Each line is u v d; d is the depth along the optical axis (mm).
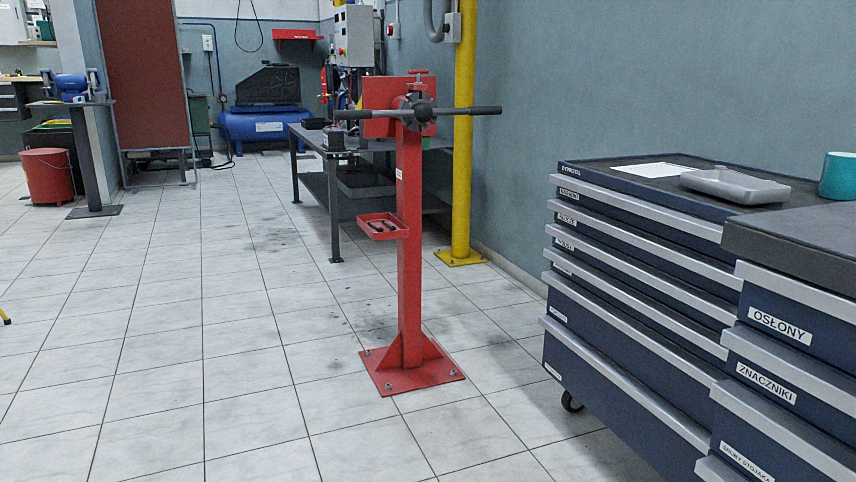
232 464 1564
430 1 3181
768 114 1493
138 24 4362
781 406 757
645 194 1267
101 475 1520
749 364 793
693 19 1683
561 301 1637
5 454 1597
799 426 722
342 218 3096
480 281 2855
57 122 5207
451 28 2720
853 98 1293
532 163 2617
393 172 4339
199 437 1674
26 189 4733
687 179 1244
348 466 1560
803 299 673
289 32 6594
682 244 1184
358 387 1932
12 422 1736
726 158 1630
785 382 744
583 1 2145
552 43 2363
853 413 633
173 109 4635
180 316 2449
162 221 3848
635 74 1933
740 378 810
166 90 4574
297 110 6472
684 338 1208
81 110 3820
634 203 1258
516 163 2754
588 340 1534
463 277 2906
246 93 6170
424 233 3627
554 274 1637
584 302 1476
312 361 2095
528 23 2515
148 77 4497
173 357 2116
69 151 4422
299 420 1755
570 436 1690
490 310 2528
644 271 1258
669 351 1211
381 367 2020
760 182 1196
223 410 1802
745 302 787
